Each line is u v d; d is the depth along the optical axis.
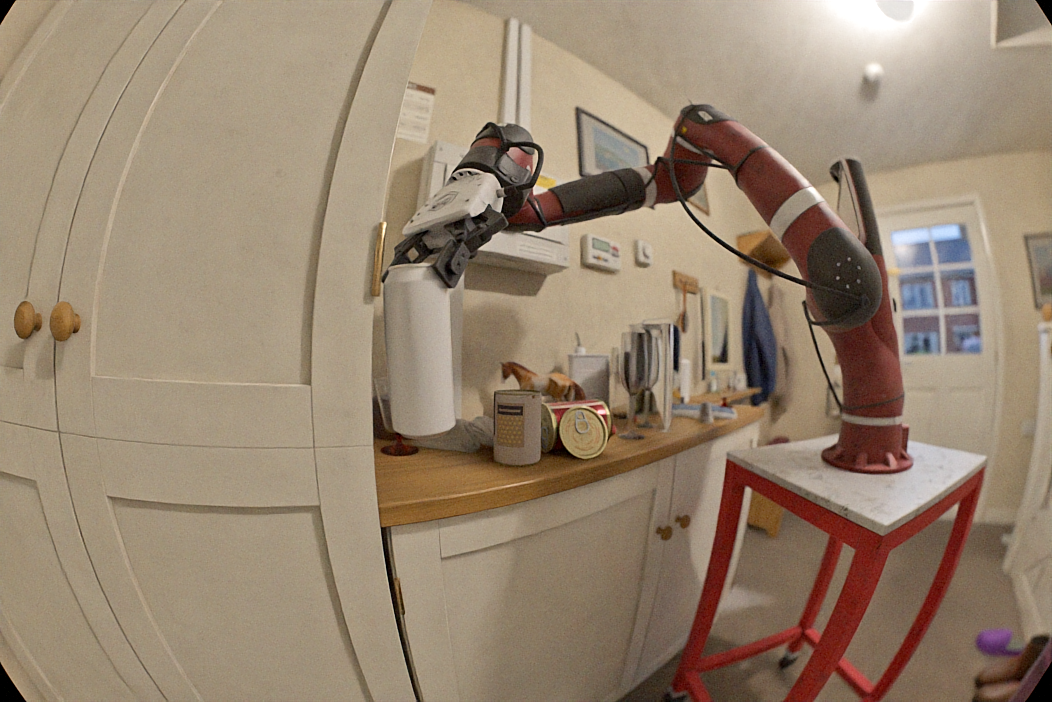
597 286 1.077
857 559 0.235
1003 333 0.594
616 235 1.142
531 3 0.827
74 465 0.101
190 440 0.185
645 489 0.580
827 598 0.801
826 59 0.720
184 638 0.136
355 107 0.266
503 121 0.874
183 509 0.176
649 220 1.262
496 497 0.396
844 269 0.323
